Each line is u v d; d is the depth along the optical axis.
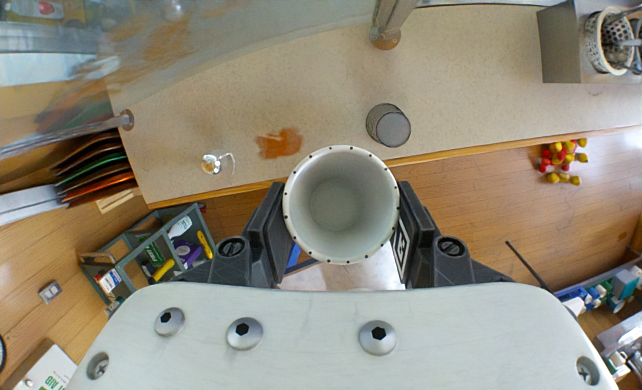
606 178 1.222
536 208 1.391
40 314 0.601
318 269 0.630
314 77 0.414
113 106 0.445
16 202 0.436
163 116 0.466
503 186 1.363
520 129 0.403
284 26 0.379
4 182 0.522
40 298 0.626
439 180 1.398
